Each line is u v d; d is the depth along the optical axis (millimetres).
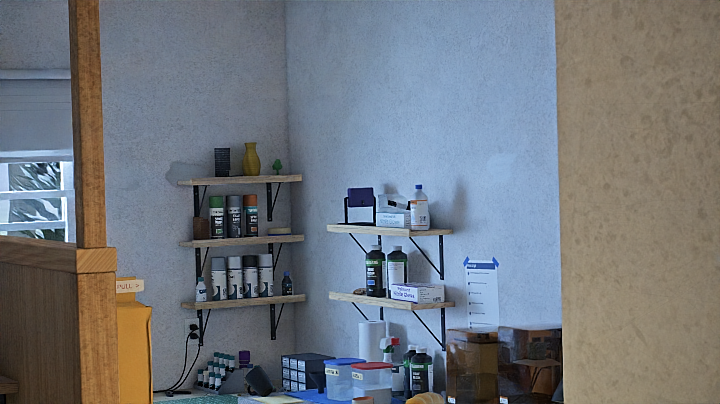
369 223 6818
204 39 7301
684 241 909
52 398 2664
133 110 7141
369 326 6681
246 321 7423
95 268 2543
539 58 5787
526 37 5850
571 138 995
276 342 7498
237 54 7381
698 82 893
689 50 899
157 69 7193
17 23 6882
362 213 6943
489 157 6087
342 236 7106
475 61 6143
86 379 2541
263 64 7445
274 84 7473
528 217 5884
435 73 6392
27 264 2737
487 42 6068
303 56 7357
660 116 922
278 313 7501
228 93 7362
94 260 2542
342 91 7053
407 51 6569
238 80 7385
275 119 7478
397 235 6301
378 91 6784
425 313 6529
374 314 6888
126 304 2914
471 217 6210
